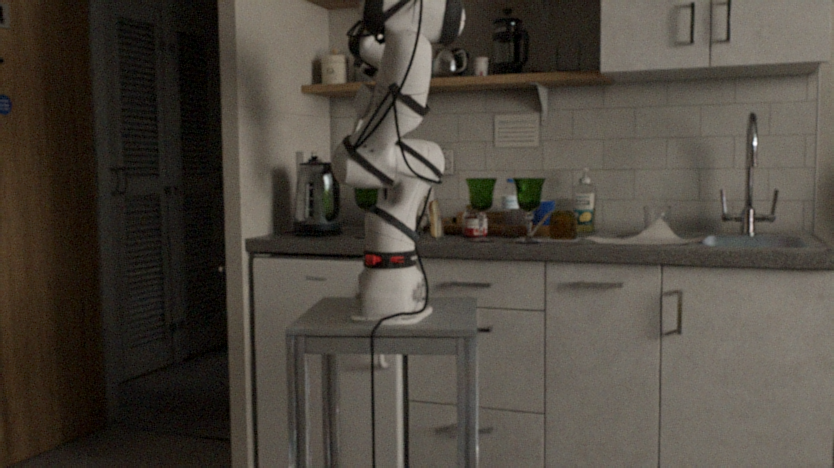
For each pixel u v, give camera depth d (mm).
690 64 2206
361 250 2275
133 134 4164
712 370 1989
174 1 4450
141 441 3242
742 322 1956
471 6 2717
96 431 3373
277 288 2389
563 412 2132
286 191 2642
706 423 2005
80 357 3273
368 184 1711
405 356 2324
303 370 1609
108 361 3475
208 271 4813
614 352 2071
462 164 2765
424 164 1727
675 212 2530
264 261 2397
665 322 2020
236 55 2351
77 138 3233
